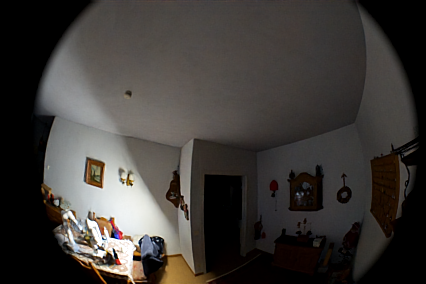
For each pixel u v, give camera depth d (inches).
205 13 9.84
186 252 50.03
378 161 12.29
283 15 8.56
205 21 11.46
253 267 44.90
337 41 8.14
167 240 57.55
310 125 47.54
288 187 70.03
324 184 48.99
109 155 51.22
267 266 43.01
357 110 26.46
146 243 30.04
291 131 56.05
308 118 41.42
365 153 26.50
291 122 46.39
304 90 26.39
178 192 74.12
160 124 49.26
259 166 96.93
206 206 161.61
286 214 63.89
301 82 23.75
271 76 23.93
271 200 78.14
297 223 54.27
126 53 13.25
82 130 36.16
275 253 46.01
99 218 30.17
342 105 27.50
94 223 14.92
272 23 10.84
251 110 39.60
